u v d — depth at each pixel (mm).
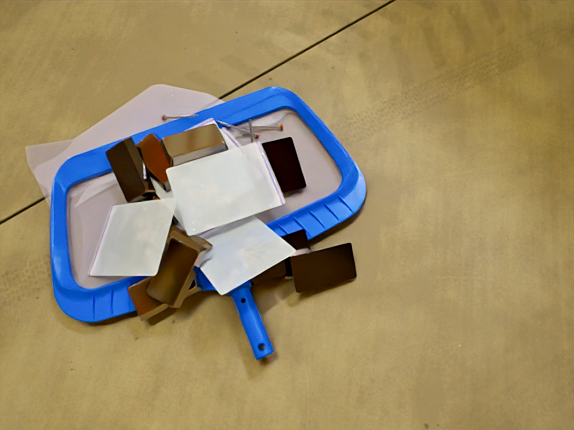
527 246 592
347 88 689
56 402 520
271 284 573
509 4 755
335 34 739
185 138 594
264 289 570
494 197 619
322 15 746
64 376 531
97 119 668
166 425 510
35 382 528
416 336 548
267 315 558
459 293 568
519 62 708
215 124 614
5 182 628
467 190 623
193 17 744
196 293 568
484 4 755
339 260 560
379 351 541
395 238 596
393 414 515
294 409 517
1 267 581
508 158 642
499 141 653
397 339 547
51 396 522
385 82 693
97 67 705
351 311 560
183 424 511
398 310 560
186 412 516
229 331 550
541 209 612
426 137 656
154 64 707
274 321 555
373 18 743
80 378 530
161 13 747
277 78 696
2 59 711
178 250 506
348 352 541
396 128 662
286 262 553
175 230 572
